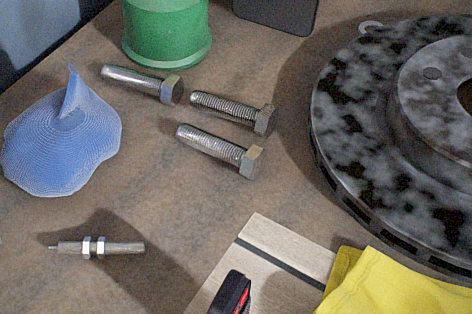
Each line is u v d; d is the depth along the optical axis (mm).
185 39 540
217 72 554
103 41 584
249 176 462
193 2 519
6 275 428
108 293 417
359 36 550
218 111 508
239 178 477
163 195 468
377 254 418
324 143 472
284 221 451
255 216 454
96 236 446
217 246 439
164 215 456
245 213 456
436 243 416
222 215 455
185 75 552
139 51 555
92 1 617
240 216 455
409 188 444
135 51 559
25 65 572
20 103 533
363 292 408
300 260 430
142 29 532
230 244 440
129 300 414
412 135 451
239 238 442
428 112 457
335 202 462
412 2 610
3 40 535
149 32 531
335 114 491
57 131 448
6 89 565
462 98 527
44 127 450
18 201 467
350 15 601
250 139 502
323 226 448
